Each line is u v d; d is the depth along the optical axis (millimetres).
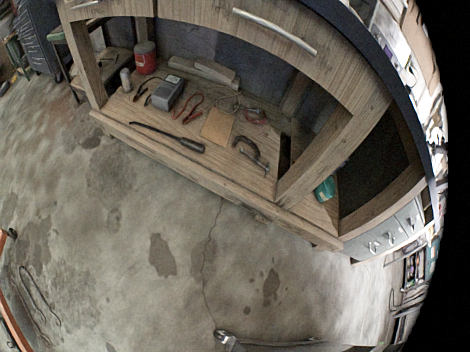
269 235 800
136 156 1018
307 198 637
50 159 994
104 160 1000
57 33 624
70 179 929
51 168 960
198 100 897
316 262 690
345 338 334
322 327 469
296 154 752
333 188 559
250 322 591
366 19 174
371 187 399
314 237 585
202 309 641
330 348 231
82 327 536
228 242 794
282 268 708
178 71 1027
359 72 148
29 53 1194
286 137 1122
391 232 224
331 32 153
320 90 719
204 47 994
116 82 1373
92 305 608
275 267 715
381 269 454
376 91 139
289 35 189
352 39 115
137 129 798
